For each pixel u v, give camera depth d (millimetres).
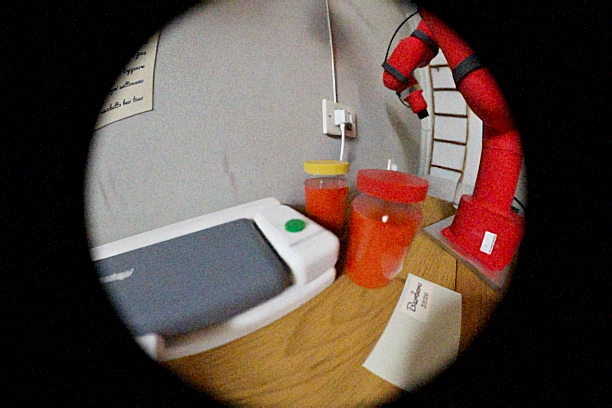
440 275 115
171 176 132
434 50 124
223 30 93
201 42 86
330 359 63
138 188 101
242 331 71
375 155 442
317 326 95
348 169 189
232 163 185
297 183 270
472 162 676
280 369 55
